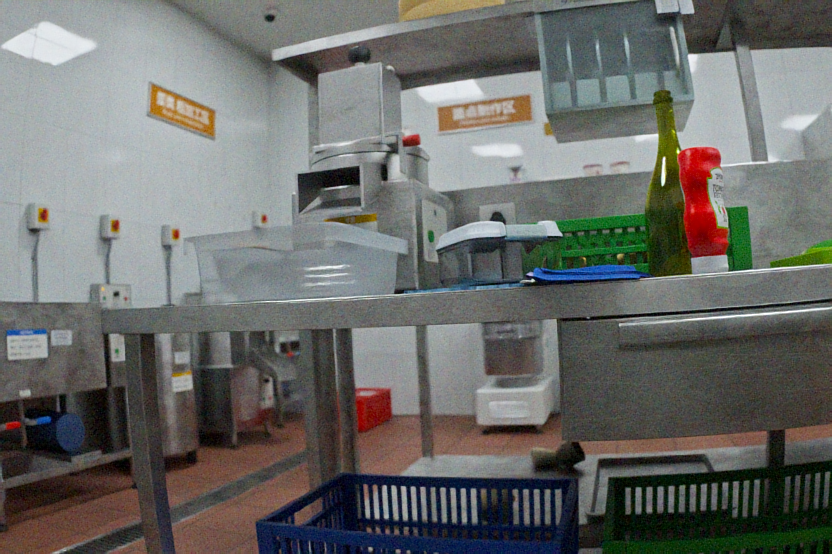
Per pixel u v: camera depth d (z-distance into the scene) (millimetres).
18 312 2009
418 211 1159
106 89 3206
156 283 3573
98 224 3132
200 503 2364
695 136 3957
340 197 1185
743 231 970
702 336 632
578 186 1394
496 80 4400
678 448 2842
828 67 3669
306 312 803
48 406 2671
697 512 1095
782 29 1401
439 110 4509
